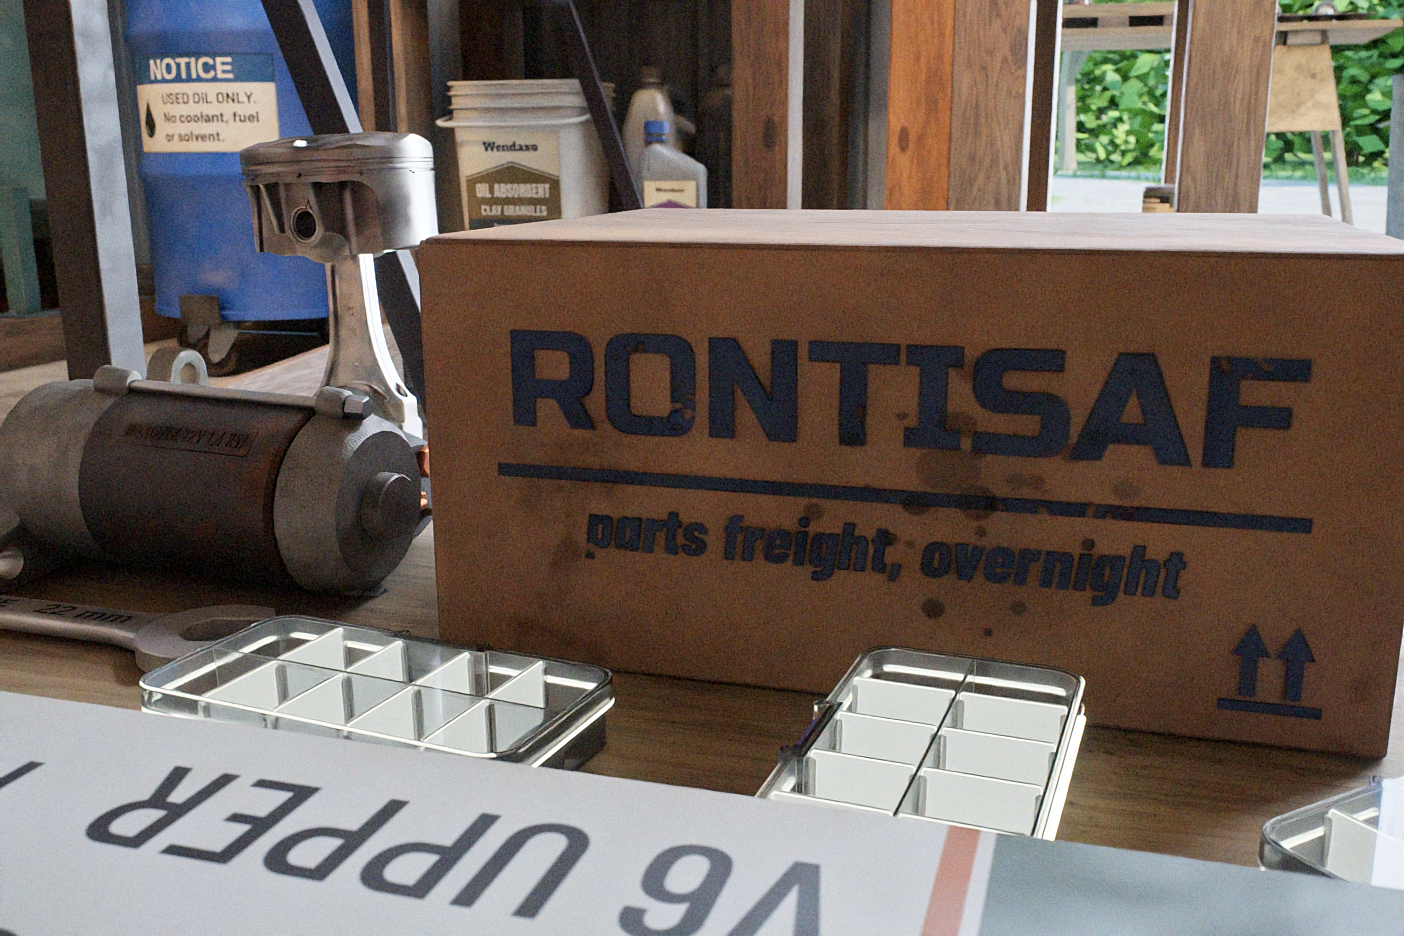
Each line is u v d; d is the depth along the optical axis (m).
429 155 0.633
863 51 2.443
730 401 0.402
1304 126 3.882
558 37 2.608
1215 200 1.509
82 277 0.753
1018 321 0.373
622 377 0.411
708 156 2.178
